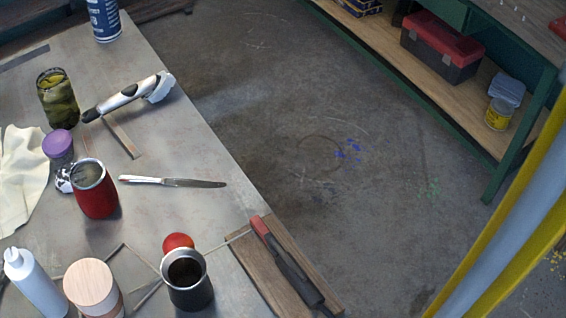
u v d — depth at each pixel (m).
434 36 2.171
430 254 1.898
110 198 0.947
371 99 2.476
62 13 2.849
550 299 1.736
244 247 0.925
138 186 1.038
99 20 1.311
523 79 2.313
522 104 2.158
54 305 0.786
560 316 1.679
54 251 0.922
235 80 2.543
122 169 1.067
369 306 1.753
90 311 0.733
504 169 1.865
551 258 1.867
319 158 2.214
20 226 0.955
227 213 1.001
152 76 1.157
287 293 0.865
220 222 0.986
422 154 2.244
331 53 2.714
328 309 0.819
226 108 2.407
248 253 0.917
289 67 2.621
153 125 1.156
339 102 2.454
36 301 0.749
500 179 1.909
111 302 0.751
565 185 0.230
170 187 1.039
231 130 2.312
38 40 2.594
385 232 1.966
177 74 2.571
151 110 1.189
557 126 0.239
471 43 2.152
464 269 0.373
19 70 1.301
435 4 1.830
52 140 1.021
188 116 1.177
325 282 0.881
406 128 2.351
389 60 2.324
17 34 2.736
